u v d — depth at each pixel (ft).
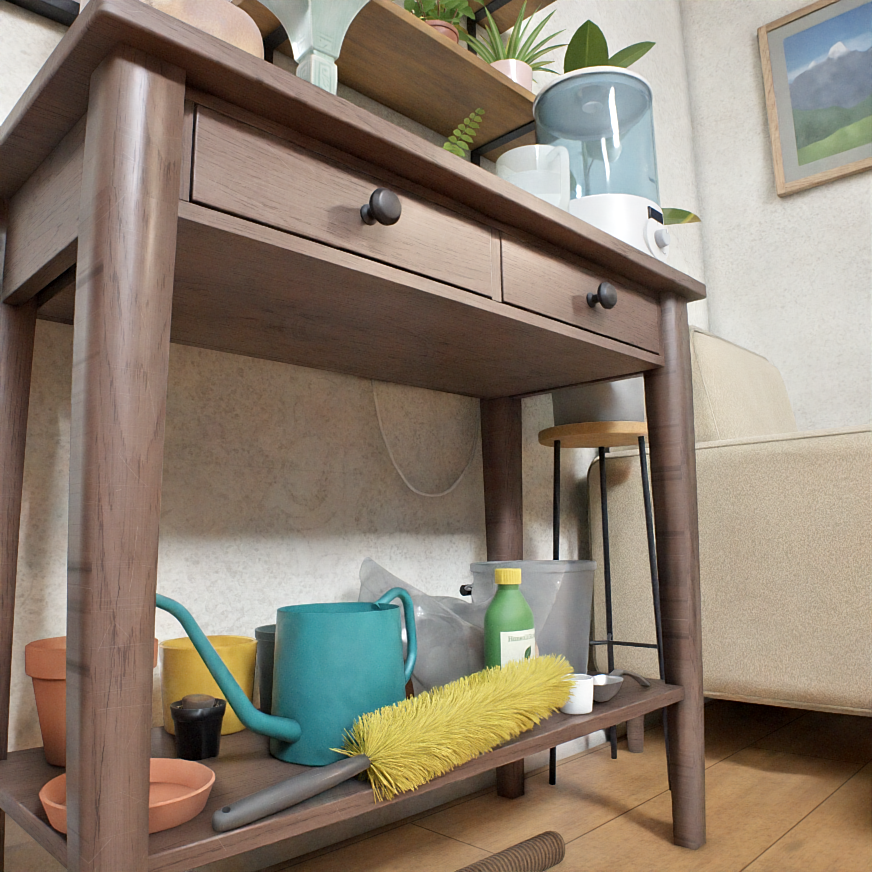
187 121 1.832
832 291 6.265
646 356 3.374
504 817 3.677
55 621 2.697
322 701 2.245
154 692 2.931
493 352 3.180
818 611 3.867
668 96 7.031
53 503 2.740
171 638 3.008
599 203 3.406
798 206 6.526
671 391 3.461
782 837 3.291
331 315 2.618
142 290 1.653
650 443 3.519
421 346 3.062
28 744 2.579
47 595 2.688
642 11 6.861
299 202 2.050
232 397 3.335
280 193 2.007
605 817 3.637
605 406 4.238
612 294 2.994
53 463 2.756
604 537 4.682
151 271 1.672
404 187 2.365
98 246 1.621
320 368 3.422
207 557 3.164
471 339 2.967
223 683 2.039
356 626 2.300
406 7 4.010
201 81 1.832
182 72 1.776
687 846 3.230
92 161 1.703
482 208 2.601
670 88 7.089
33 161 2.188
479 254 2.586
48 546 2.710
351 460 3.783
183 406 3.161
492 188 2.476
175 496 3.091
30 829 1.798
